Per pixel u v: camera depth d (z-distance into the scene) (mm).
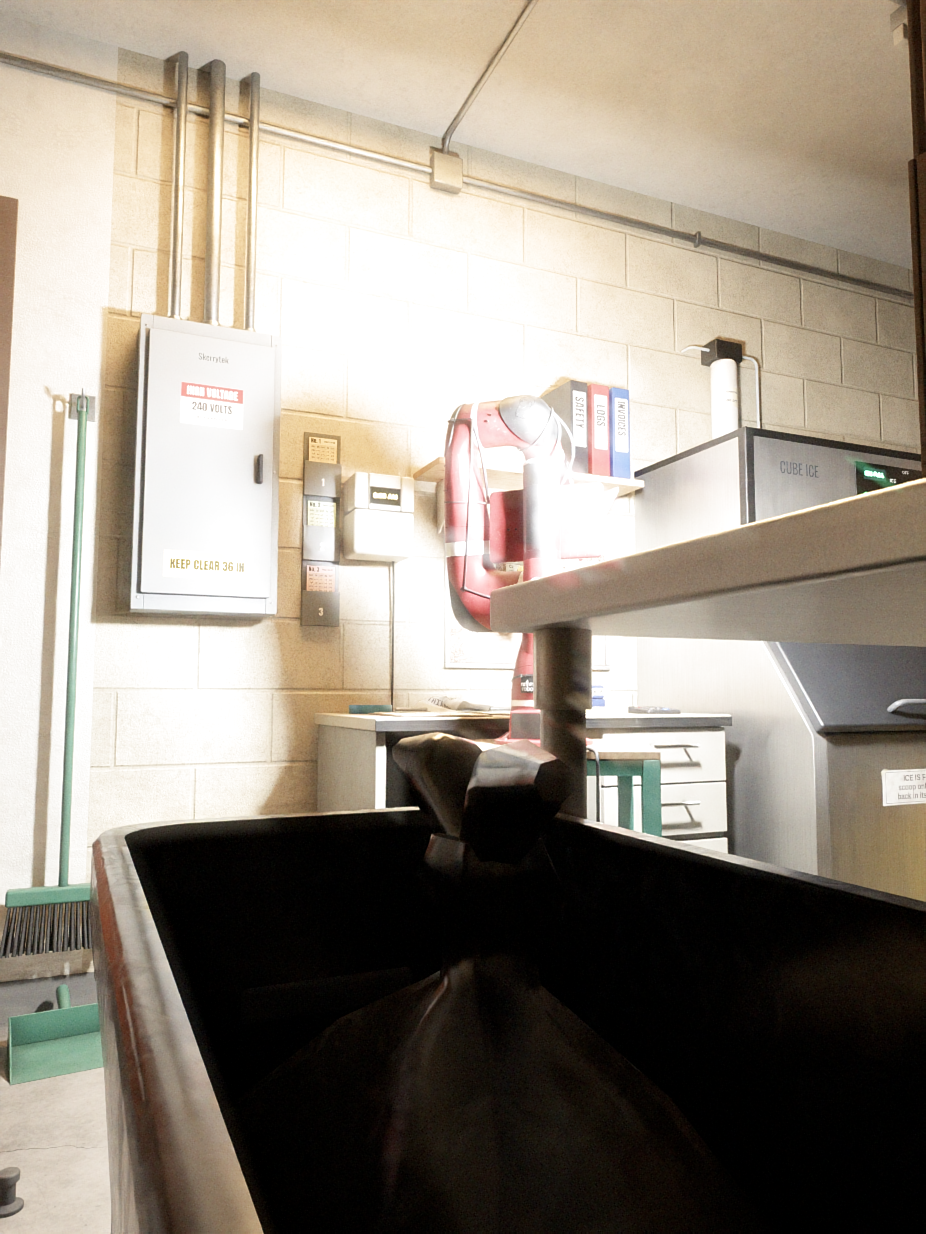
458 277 2760
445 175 2724
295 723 2438
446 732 2556
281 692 2429
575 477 2619
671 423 3057
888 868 2231
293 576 2469
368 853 596
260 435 2336
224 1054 543
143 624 2296
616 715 2202
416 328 2687
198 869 549
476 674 2675
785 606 554
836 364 3409
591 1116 300
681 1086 445
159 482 2221
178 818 2293
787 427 3278
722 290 3202
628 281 3031
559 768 300
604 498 2782
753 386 3226
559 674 736
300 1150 351
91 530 2263
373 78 2510
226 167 2485
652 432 3021
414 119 2689
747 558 478
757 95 2579
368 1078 345
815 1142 366
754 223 3279
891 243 3423
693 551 522
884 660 2412
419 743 403
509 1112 301
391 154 2700
